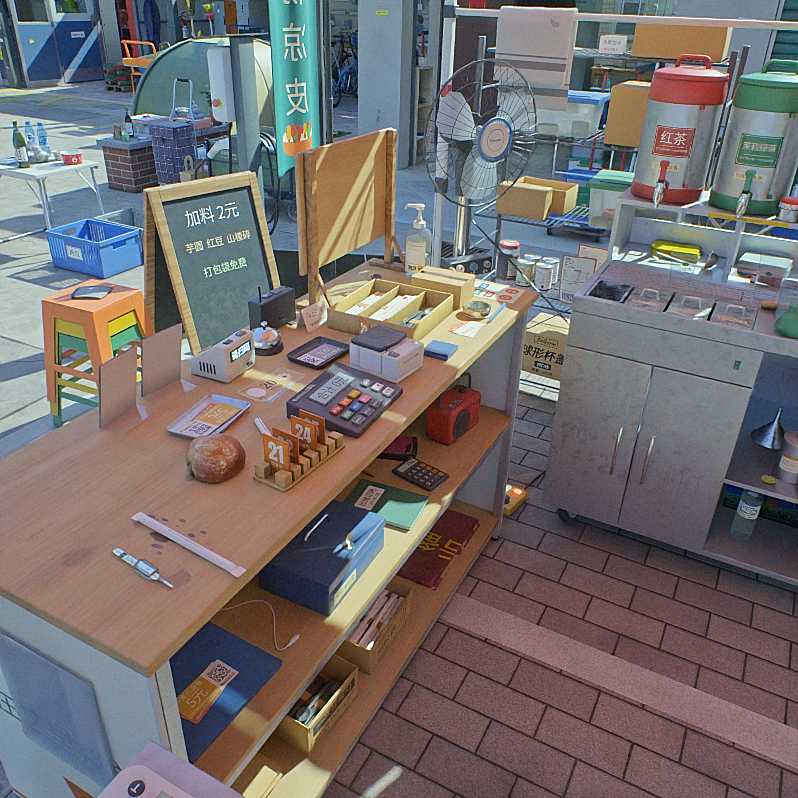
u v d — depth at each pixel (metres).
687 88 2.044
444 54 2.562
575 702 1.897
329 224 1.848
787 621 2.167
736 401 1.972
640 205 2.212
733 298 2.094
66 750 1.180
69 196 6.227
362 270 2.147
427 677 1.952
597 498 2.323
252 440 1.323
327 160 1.766
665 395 2.063
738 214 2.043
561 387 2.213
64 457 1.258
